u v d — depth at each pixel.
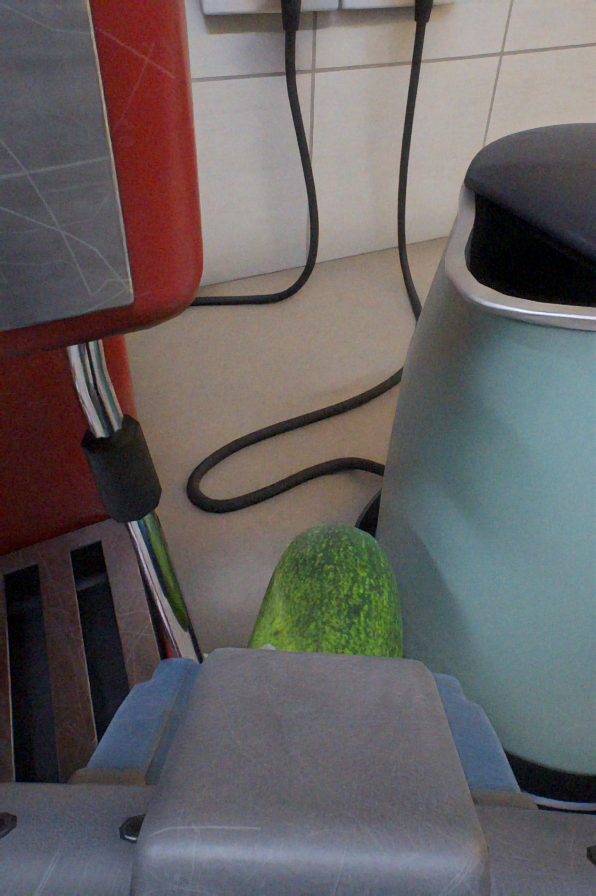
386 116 0.488
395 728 0.080
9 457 0.247
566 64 0.537
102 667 0.264
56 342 0.091
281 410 0.398
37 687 0.257
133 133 0.079
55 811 0.096
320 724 0.079
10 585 0.274
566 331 0.151
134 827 0.093
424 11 0.414
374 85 0.471
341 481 0.359
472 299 0.151
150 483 0.149
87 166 0.078
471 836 0.065
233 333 0.454
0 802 0.097
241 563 0.317
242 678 0.088
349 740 0.077
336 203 0.509
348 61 0.453
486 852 0.065
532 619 0.194
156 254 0.089
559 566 0.180
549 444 0.168
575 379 0.158
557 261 0.266
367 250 0.548
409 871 0.063
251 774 0.070
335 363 0.436
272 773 0.070
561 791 0.232
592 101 0.571
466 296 0.152
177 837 0.063
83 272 0.084
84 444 0.142
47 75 0.071
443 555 0.209
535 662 0.202
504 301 0.149
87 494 0.273
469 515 0.193
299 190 0.489
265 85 0.436
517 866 0.092
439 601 0.218
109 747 0.120
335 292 0.502
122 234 0.084
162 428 0.382
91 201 0.080
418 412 0.208
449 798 0.069
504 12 0.487
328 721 0.080
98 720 0.249
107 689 0.258
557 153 0.193
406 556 0.229
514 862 0.093
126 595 0.257
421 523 0.215
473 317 0.167
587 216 0.169
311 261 0.467
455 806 0.068
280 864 0.062
